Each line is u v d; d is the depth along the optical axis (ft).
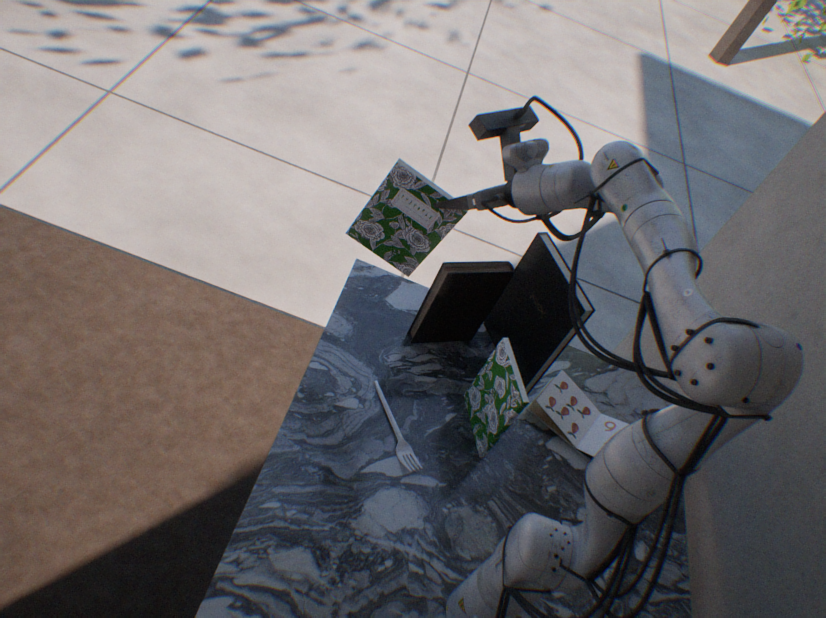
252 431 6.911
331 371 4.606
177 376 7.047
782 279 5.213
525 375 4.897
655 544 2.447
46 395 6.478
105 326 7.161
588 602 4.102
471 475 4.422
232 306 7.853
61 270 7.438
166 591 5.711
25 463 6.019
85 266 7.571
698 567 4.898
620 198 2.778
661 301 2.430
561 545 3.042
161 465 6.391
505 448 4.647
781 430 4.590
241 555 3.644
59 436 6.266
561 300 4.482
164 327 7.381
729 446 5.076
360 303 5.091
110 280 7.555
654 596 4.270
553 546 3.031
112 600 5.543
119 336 7.136
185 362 7.183
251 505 3.837
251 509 3.822
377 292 5.220
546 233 4.697
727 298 5.877
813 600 3.814
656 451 2.498
